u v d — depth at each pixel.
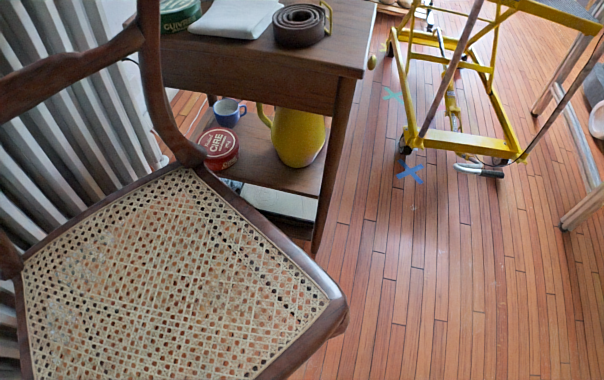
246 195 0.882
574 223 0.964
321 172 0.715
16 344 0.477
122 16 0.835
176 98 1.257
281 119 0.608
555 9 0.640
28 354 0.323
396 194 1.057
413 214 1.018
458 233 0.988
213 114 0.781
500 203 1.065
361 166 1.114
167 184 0.499
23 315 0.349
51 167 0.516
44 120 0.475
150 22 0.328
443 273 0.909
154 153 0.890
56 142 0.524
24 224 0.468
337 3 0.513
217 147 0.686
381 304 0.850
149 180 0.490
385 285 0.881
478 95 1.409
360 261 0.918
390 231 0.979
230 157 0.683
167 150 1.101
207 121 0.761
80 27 0.496
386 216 1.008
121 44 0.325
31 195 0.479
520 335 0.805
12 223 0.454
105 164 0.683
